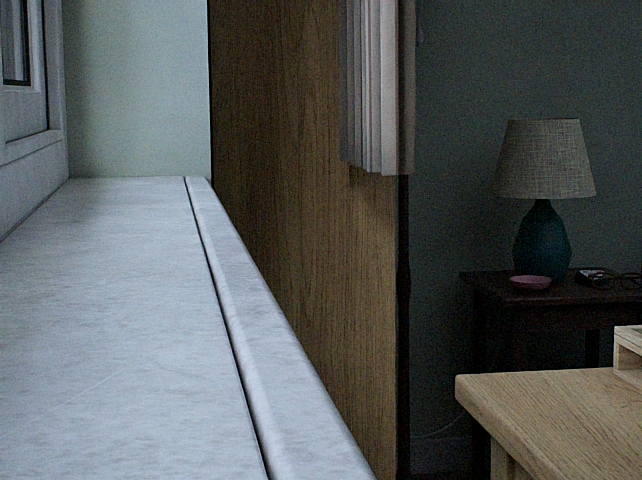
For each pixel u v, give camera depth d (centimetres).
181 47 140.2
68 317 52.0
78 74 138.9
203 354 44.3
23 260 70.3
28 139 102.7
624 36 292.9
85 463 31.3
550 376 112.5
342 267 177.7
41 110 127.3
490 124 290.9
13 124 102.8
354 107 162.6
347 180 175.9
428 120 288.5
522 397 104.9
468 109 289.6
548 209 271.5
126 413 36.2
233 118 172.1
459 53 287.3
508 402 103.3
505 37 288.4
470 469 301.4
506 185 266.3
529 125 264.0
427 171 290.2
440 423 300.0
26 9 125.5
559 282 271.5
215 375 41.0
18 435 34.0
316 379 40.5
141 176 141.6
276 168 174.1
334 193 175.9
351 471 30.4
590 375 112.7
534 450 90.0
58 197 113.8
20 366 42.7
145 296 57.2
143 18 139.1
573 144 263.6
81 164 140.4
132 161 141.2
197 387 39.3
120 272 65.1
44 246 76.8
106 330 49.1
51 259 70.6
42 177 109.0
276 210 174.9
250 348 45.3
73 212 99.0
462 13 286.0
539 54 290.3
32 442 33.3
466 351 298.3
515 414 99.5
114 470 30.7
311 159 174.6
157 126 141.1
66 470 30.8
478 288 271.6
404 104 143.2
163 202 107.2
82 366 42.6
